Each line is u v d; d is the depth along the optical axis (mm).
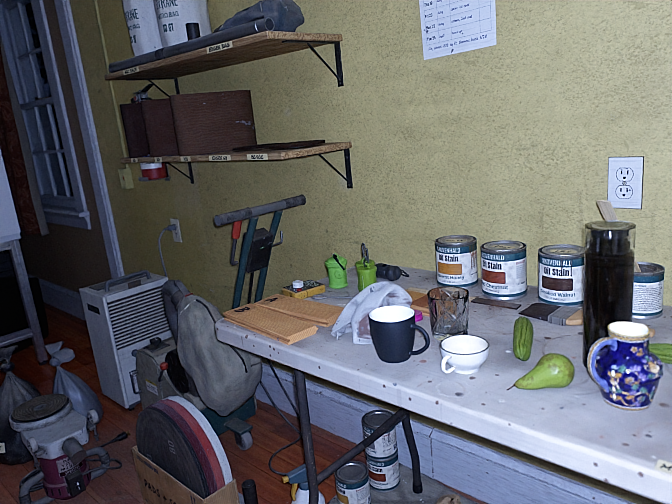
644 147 1170
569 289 1208
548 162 1319
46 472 1852
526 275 1321
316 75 1763
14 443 2106
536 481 1544
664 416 793
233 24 1612
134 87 2563
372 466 1768
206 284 2557
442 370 950
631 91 1161
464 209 1510
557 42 1238
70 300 3835
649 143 1162
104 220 3092
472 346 1016
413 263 1680
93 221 3276
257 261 1792
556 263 1203
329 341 1169
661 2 1087
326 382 2120
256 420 2284
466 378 957
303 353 1125
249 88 2004
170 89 2360
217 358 1581
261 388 2411
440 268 1425
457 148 1478
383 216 1716
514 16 1289
